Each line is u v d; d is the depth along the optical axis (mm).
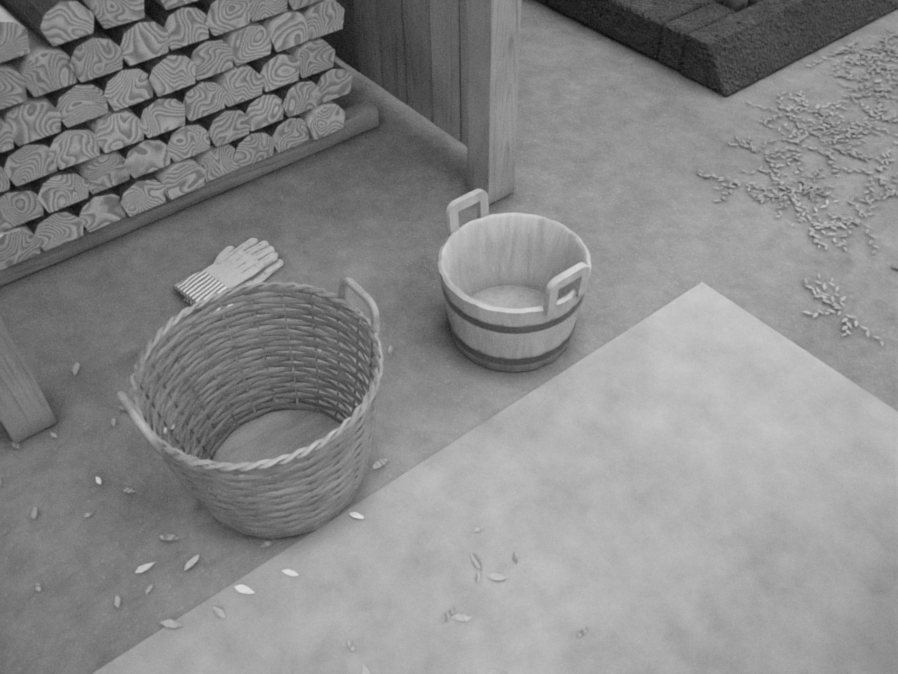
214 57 2062
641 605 1462
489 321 1719
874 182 2299
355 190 2320
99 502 1634
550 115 2565
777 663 1387
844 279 2033
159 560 1545
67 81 1873
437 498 1622
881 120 2509
